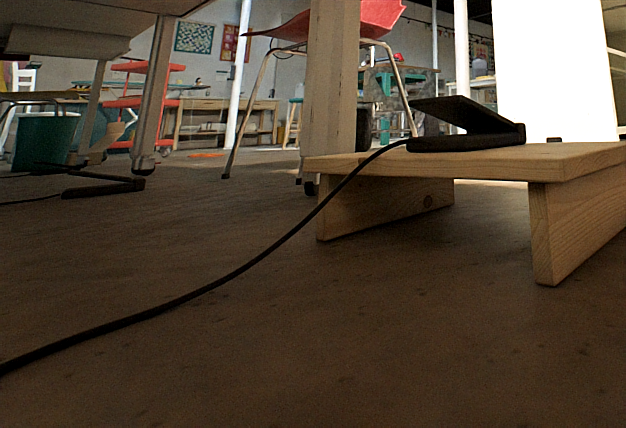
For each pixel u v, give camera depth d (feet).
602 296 0.883
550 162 0.969
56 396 0.620
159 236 1.655
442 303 0.885
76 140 18.778
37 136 7.314
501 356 0.670
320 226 1.467
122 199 2.846
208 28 26.047
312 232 1.596
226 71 26.410
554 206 1.013
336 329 0.790
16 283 1.157
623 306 0.831
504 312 0.829
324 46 2.766
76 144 18.751
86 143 7.448
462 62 10.205
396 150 1.776
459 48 10.317
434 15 31.523
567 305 0.847
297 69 30.176
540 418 0.524
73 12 5.852
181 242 1.537
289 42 30.103
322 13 2.805
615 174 1.458
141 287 1.074
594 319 0.781
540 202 0.997
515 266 1.098
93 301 0.994
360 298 0.933
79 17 6.090
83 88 19.673
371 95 6.794
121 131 9.039
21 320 0.904
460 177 1.114
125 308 0.941
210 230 1.720
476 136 1.474
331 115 2.449
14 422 0.566
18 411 0.589
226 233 1.650
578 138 4.815
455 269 1.096
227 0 27.361
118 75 22.060
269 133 26.175
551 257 0.957
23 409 0.593
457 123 1.763
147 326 0.843
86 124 7.498
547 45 5.335
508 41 5.777
